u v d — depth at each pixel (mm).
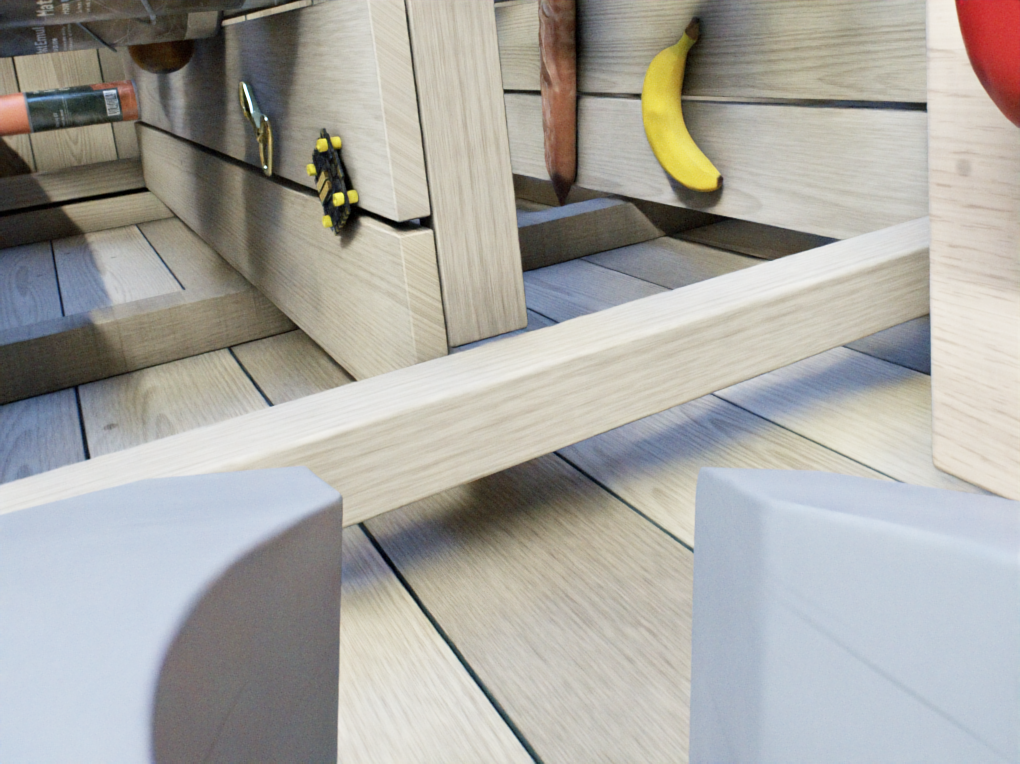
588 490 480
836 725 53
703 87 810
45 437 626
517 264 439
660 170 889
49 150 1423
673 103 817
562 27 952
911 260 511
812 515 55
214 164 807
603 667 349
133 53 751
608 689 338
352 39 414
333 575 56
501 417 391
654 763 303
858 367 598
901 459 478
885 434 506
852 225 688
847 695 52
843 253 515
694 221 1007
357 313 491
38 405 687
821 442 505
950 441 357
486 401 386
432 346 423
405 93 401
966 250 335
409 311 416
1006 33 234
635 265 891
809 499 59
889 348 624
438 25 404
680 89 822
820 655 54
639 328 430
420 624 386
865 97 655
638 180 925
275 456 344
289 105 537
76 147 1441
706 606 79
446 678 353
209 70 744
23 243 1336
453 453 382
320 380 677
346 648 376
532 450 401
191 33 662
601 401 416
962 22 246
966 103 324
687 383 441
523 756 311
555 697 337
